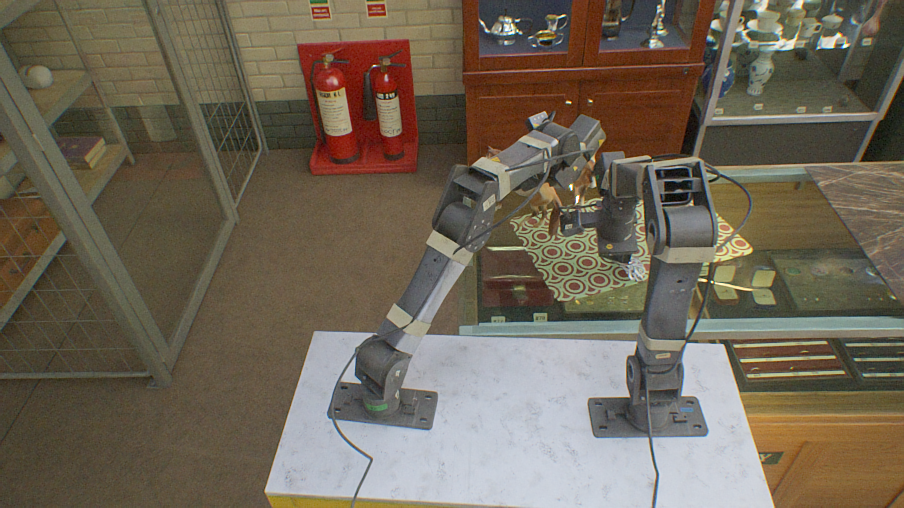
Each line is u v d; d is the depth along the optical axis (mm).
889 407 1403
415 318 997
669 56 2585
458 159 3339
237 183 3284
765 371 1446
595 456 1016
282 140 3471
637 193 901
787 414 1404
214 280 2740
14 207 2697
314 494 994
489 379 1140
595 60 2605
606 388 1112
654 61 2601
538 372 1146
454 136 3424
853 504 1672
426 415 1079
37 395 2326
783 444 1480
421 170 3281
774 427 1421
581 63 2615
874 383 1408
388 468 1020
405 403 1100
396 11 2968
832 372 1427
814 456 1501
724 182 1595
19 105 1585
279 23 3021
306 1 2946
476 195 983
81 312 2637
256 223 3023
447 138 3433
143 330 2145
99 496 2013
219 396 2279
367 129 3372
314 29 3038
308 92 3231
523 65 2628
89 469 2086
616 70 2623
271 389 2289
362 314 2542
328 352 1208
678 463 999
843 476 1574
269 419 2194
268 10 2978
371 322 2507
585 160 1187
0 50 1525
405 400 1104
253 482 2020
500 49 2797
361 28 3029
